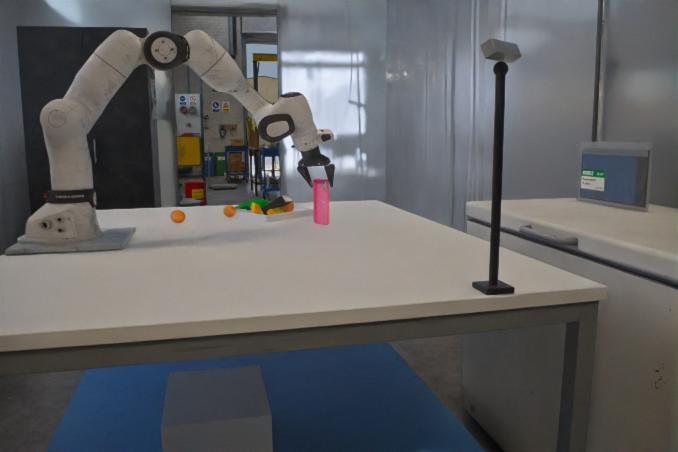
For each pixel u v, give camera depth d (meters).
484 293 1.037
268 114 1.699
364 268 1.249
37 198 4.010
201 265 1.286
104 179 4.101
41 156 3.973
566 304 1.076
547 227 1.533
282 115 1.694
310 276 1.181
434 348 2.860
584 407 1.128
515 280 1.136
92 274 1.202
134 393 1.852
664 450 1.141
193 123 8.824
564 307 1.076
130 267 1.267
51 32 3.861
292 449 1.519
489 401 1.916
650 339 1.175
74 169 1.497
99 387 1.893
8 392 2.347
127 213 2.177
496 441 1.875
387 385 1.914
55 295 1.040
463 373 2.117
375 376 1.987
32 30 3.830
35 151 3.958
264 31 15.266
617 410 1.283
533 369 1.636
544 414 1.585
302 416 1.702
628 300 1.238
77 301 1.002
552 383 1.542
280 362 2.116
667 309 1.126
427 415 1.703
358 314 0.963
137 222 1.943
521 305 1.040
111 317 0.913
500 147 1.013
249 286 1.104
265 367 2.069
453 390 2.381
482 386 1.965
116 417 1.688
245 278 1.166
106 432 1.599
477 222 1.975
